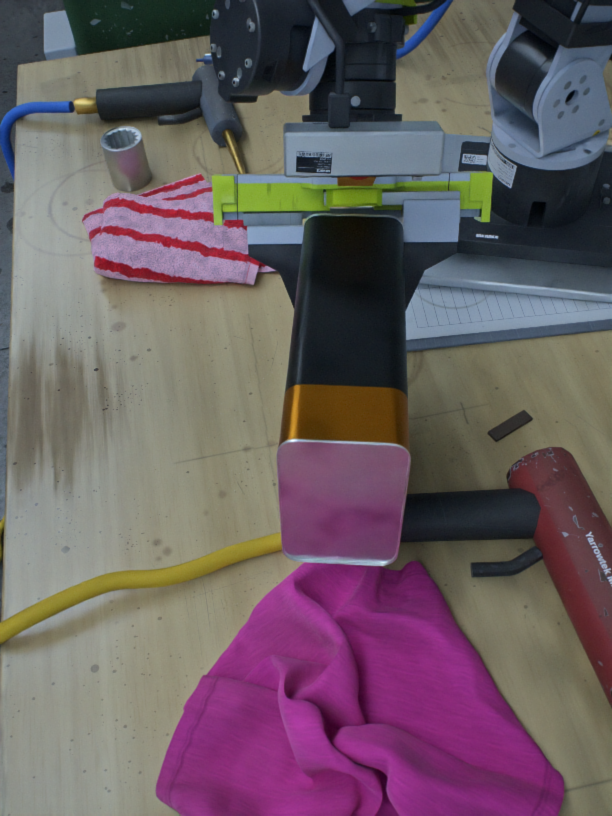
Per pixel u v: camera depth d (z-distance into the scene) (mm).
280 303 689
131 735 479
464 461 583
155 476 589
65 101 858
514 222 690
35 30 2703
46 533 565
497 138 654
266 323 676
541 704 478
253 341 664
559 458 526
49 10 2782
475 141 789
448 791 419
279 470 399
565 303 668
